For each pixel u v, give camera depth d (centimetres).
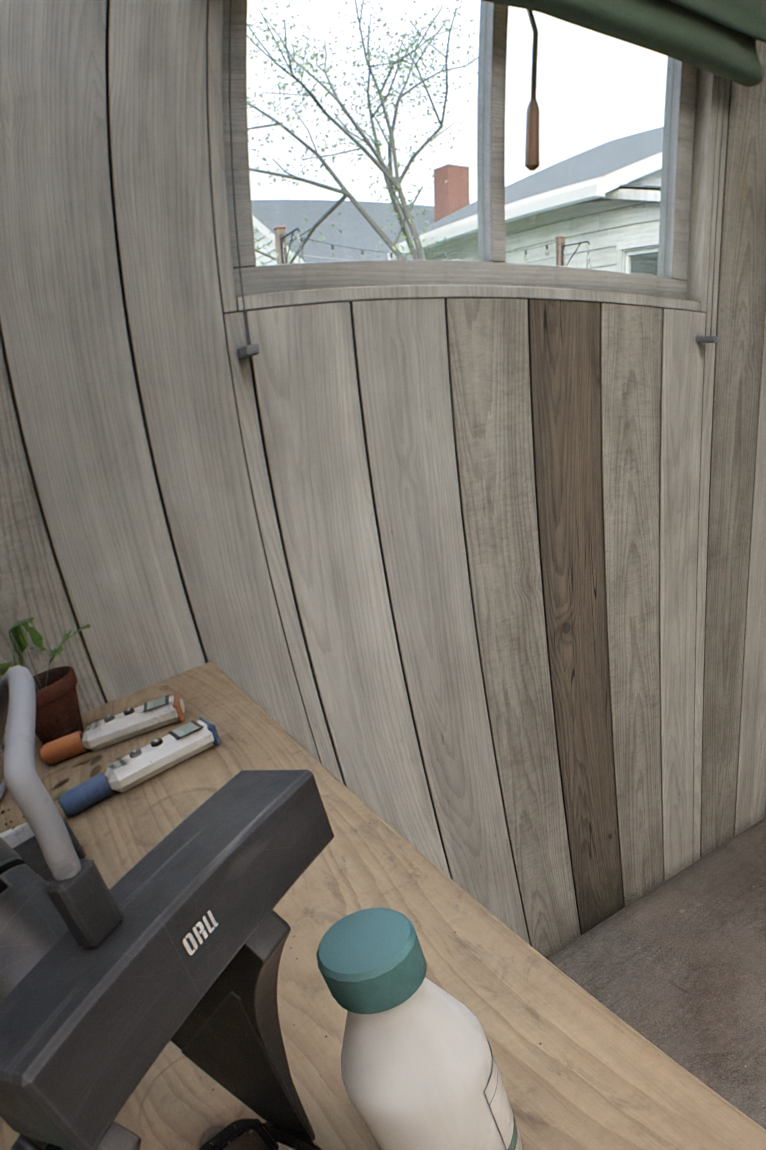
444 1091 22.7
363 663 94.3
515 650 115.3
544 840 142.2
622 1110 32.3
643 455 115.2
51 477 50.5
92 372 48.4
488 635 109.6
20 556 51.6
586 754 140.7
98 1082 11.6
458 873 127.6
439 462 88.0
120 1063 12.3
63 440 49.7
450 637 104.1
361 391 74.1
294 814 18.6
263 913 17.4
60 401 47.3
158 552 64.5
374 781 104.8
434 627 101.0
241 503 69.8
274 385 65.3
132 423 54.8
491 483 96.1
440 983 37.3
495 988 37.4
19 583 52.7
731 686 168.0
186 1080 30.3
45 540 53.1
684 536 132.8
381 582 90.5
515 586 109.0
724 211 97.8
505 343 85.3
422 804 114.4
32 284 38.3
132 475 57.8
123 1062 12.3
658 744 156.9
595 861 158.0
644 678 143.6
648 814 165.6
